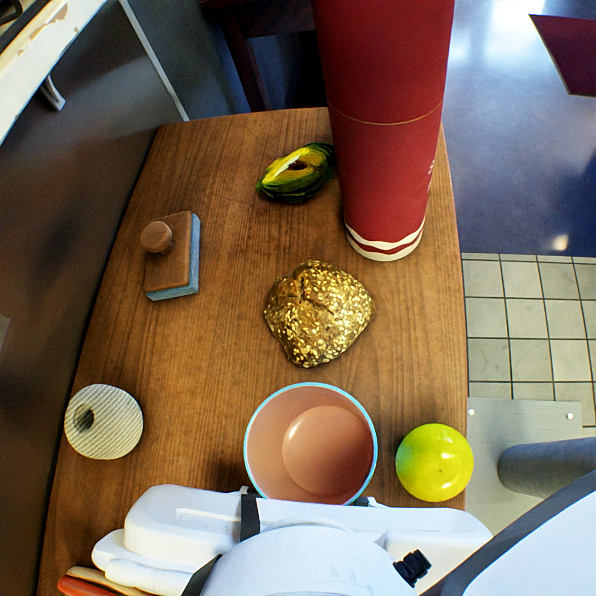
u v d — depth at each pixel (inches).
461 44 75.10
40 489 14.77
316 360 15.08
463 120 65.05
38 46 5.66
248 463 10.06
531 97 65.02
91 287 19.03
